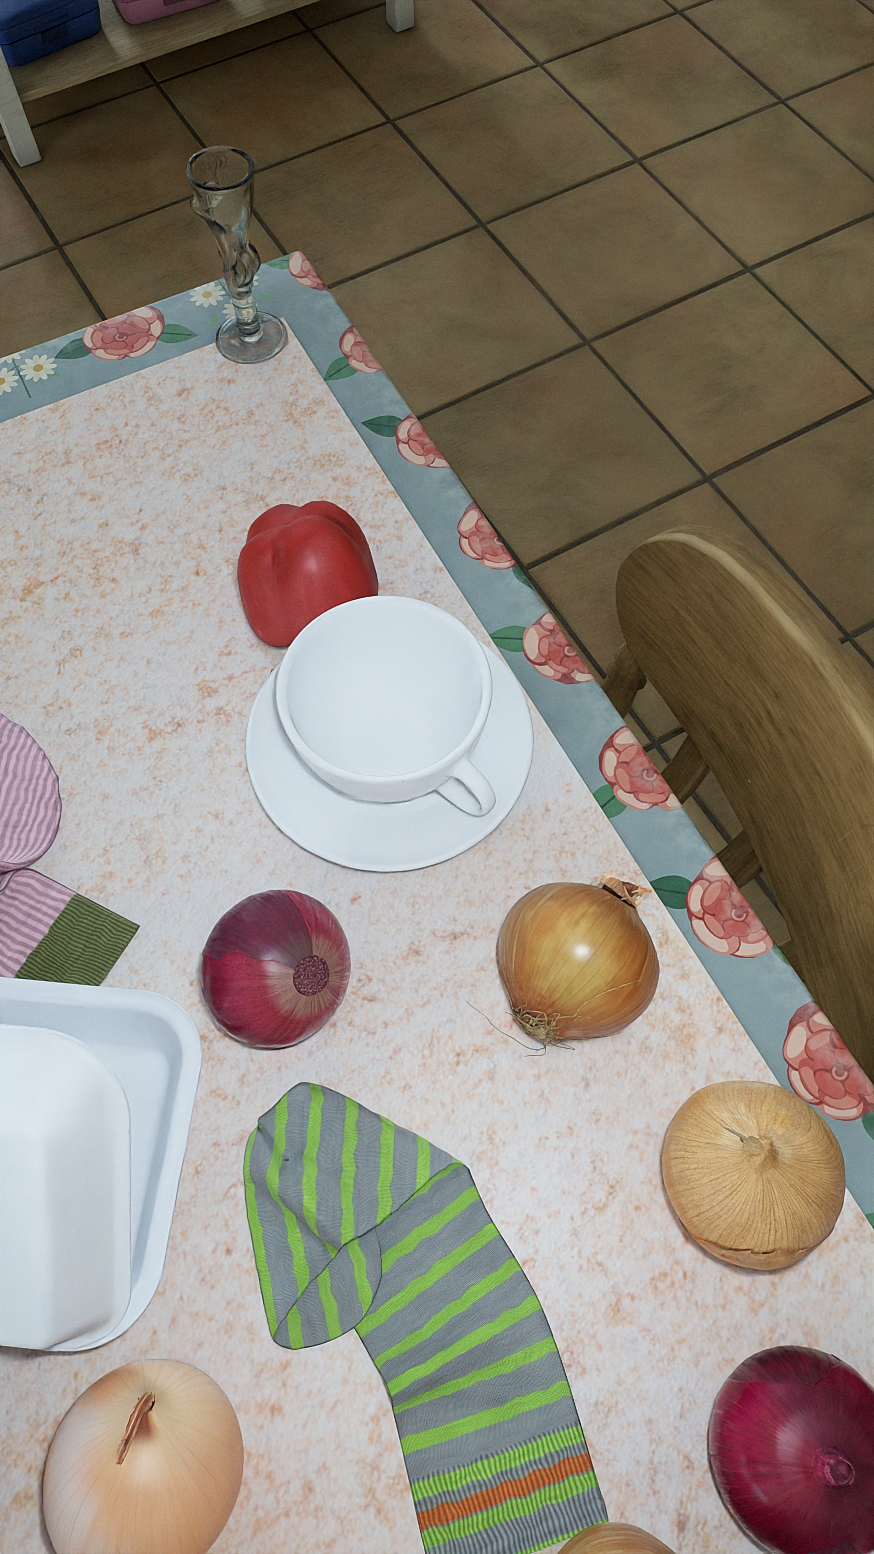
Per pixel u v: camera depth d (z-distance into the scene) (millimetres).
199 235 1895
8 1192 376
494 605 642
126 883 565
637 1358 468
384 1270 481
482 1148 506
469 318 1801
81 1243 399
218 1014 485
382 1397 463
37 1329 390
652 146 1988
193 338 739
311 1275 477
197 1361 469
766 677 609
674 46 2118
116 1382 418
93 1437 398
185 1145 470
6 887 539
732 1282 481
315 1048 527
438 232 1893
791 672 590
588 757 597
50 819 577
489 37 2137
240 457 690
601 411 1709
